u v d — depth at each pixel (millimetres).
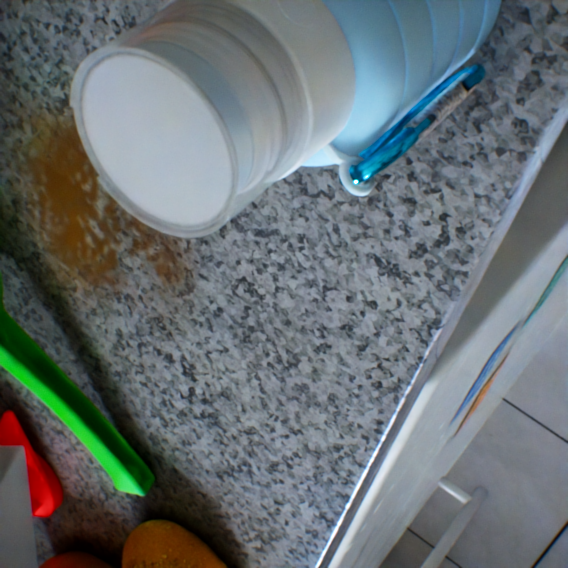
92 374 629
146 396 611
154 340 580
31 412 689
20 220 590
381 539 913
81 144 530
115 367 613
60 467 705
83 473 693
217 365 561
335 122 321
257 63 297
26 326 641
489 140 403
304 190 466
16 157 563
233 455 594
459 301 459
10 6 507
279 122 302
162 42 296
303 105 308
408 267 456
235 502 616
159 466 640
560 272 862
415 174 429
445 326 468
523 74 382
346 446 538
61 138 535
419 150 422
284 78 304
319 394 529
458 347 589
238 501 614
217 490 620
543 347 1661
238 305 528
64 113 525
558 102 380
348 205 456
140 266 554
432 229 439
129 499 678
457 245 436
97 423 634
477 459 1864
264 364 540
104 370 620
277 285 505
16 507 138
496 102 393
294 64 302
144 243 543
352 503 563
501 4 373
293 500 585
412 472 781
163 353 581
